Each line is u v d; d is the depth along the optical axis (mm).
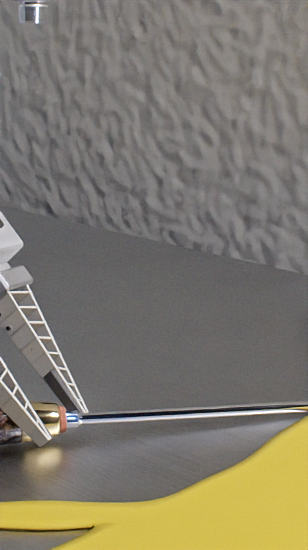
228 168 962
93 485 548
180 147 999
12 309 619
